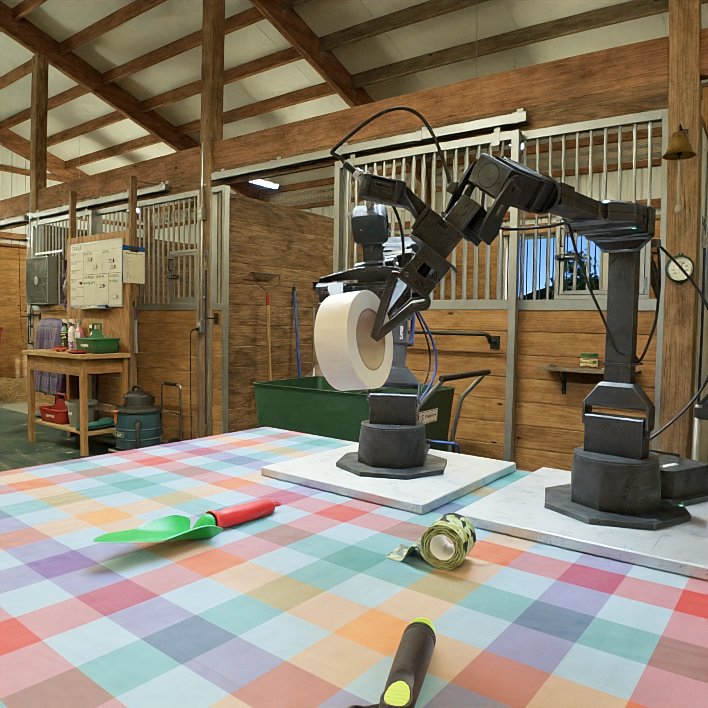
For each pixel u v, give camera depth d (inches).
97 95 290.81
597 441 35.34
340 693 18.11
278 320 224.50
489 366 137.25
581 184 271.93
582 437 127.96
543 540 30.97
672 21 113.43
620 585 25.88
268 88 277.73
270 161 174.93
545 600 24.50
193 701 17.51
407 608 23.79
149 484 41.18
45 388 242.86
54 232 274.48
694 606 23.76
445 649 20.72
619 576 26.83
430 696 17.99
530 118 131.78
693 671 19.11
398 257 37.42
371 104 157.82
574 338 128.27
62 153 388.78
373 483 40.16
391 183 24.41
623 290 34.38
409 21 212.45
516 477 44.60
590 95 123.89
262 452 52.03
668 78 115.56
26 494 37.97
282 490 40.43
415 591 25.34
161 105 299.68
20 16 249.09
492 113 137.13
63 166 398.97
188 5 233.09
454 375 111.35
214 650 20.40
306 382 150.05
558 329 130.21
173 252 208.21
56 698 17.33
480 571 27.47
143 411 185.02
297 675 19.03
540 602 24.32
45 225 257.14
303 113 292.29
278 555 29.10
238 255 206.63
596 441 35.38
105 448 206.58
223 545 30.25
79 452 199.37
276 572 27.09
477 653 20.46
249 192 376.04
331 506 37.08
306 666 19.56
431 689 18.36
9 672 18.52
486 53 220.00
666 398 117.31
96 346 194.84
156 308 214.31
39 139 265.99
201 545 30.17
